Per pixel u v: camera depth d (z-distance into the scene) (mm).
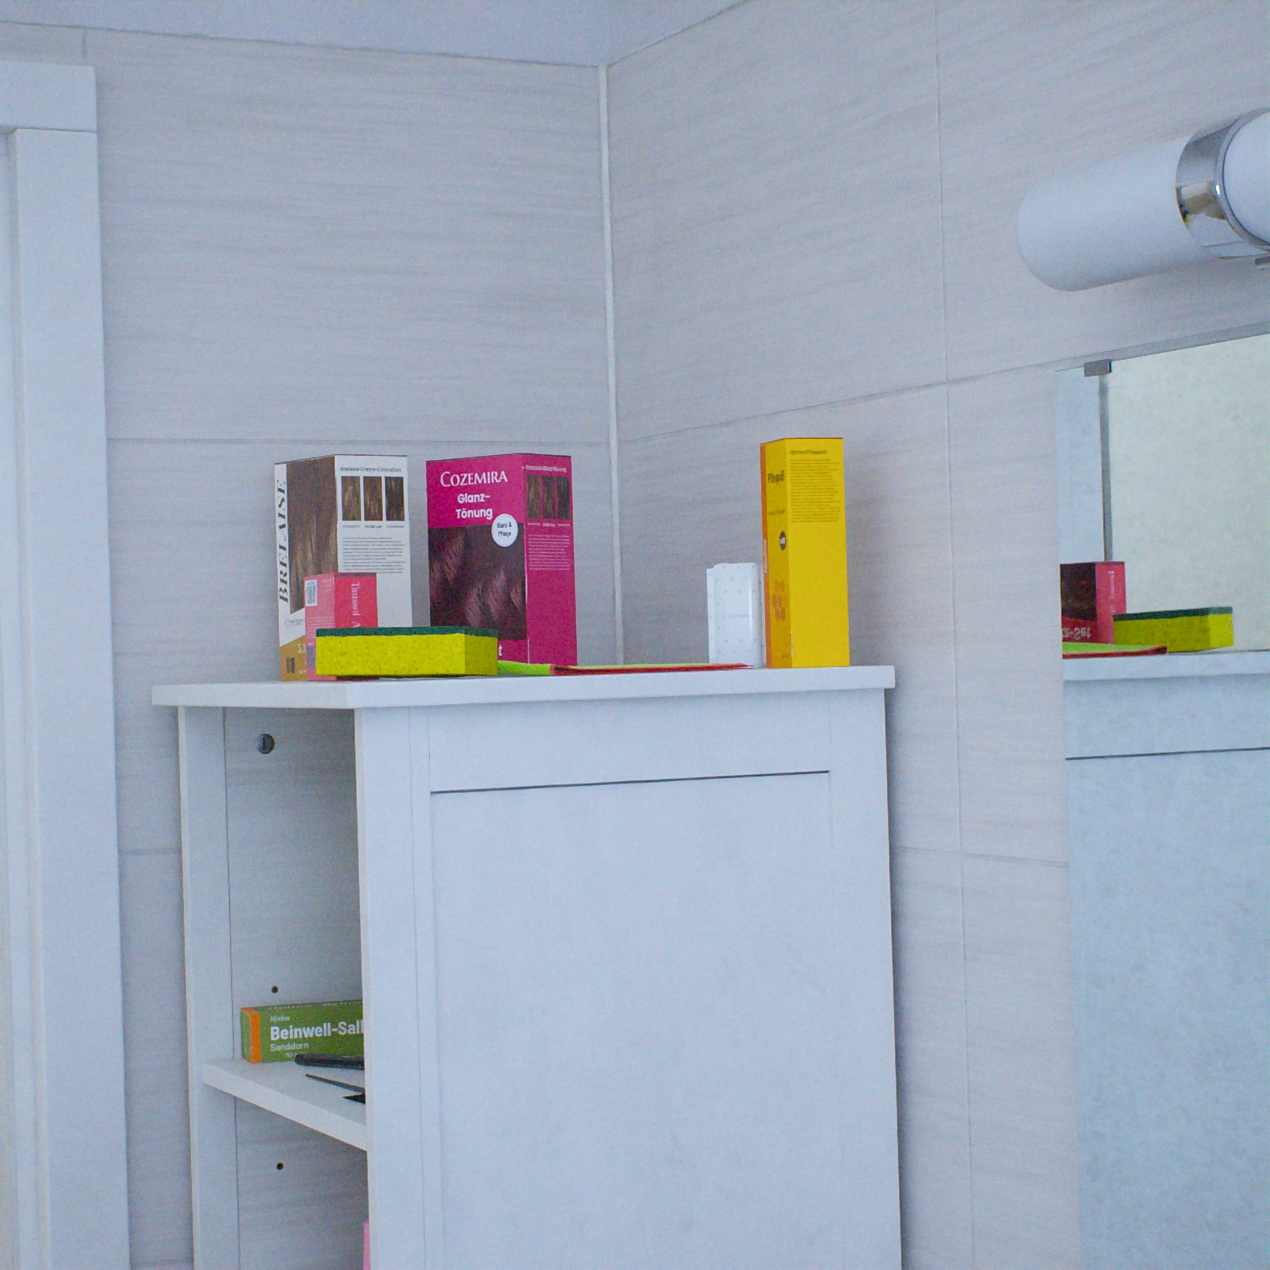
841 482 1793
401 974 1653
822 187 1882
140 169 2011
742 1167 1759
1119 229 1439
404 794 1656
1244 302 1485
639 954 1729
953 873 1756
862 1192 1793
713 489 2035
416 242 2107
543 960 1700
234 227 2043
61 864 1962
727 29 1998
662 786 1739
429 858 1662
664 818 1739
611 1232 1717
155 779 2009
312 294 2069
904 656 1802
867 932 1798
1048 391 1650
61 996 1960
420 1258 1655
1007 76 1680
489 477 1934
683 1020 1742
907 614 1798
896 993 1822
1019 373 1678
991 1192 1726
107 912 1976
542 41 2168
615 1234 1719
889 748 1822
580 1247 1708
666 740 1735
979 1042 1734
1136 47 1564
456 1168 1672
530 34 2164
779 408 1943
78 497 1972
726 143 2003
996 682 1707
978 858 1731
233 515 2038
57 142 1969
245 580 2042
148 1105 2002
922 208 1770
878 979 1801
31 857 1969
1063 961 1650
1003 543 1696
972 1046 1741
